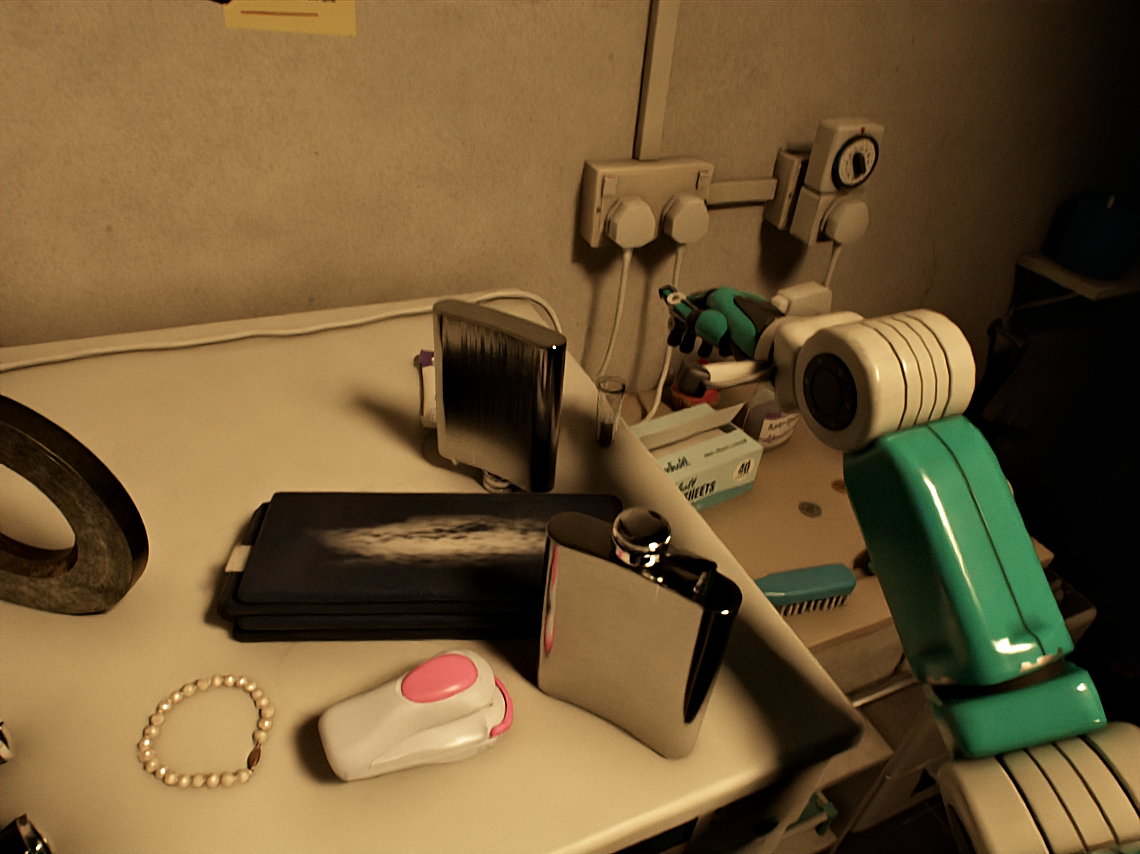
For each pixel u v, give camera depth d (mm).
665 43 741
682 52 770
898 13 847
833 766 1060
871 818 1277
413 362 669
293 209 706
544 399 464
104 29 570
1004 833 255
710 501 824
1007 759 279
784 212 902
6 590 414
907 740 1132
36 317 669
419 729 344
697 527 522
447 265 804
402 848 334
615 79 759
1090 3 953
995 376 1389
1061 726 277
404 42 661
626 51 746
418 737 354
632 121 793
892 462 308
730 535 795
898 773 1181
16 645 402
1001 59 948
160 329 682
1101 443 1762
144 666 398
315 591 395
